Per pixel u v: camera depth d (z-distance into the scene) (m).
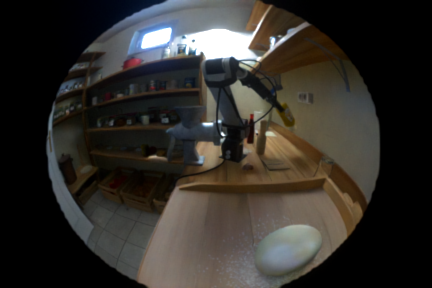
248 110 1.215
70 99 0.774
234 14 0.738
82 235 0.319
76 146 1.110
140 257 0.561
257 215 0.256
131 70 0.881
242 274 0.112
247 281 0.090
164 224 0.225
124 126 1.075
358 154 0.230
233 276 0.109
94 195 1.116
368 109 0.133
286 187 0.322
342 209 0.177
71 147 0.992
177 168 1.503
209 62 0.338
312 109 0.550
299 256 0.086
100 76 0.899
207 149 0.671
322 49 0.204
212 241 0.194
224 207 0.286
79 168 1.118
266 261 0.108
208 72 0.367
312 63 0.413
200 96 0.914
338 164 0.350
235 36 0.910
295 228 0.145
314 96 0.509
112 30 0.482
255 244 0.180
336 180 0.337
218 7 0.669
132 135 1.386
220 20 0.810
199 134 0.463
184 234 0.207
